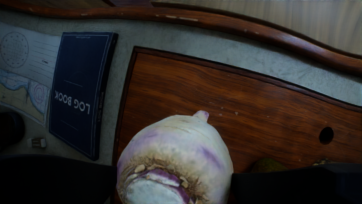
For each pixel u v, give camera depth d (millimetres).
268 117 210
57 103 267
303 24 206
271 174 69
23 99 311
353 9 190
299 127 201
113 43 245
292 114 203
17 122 307
